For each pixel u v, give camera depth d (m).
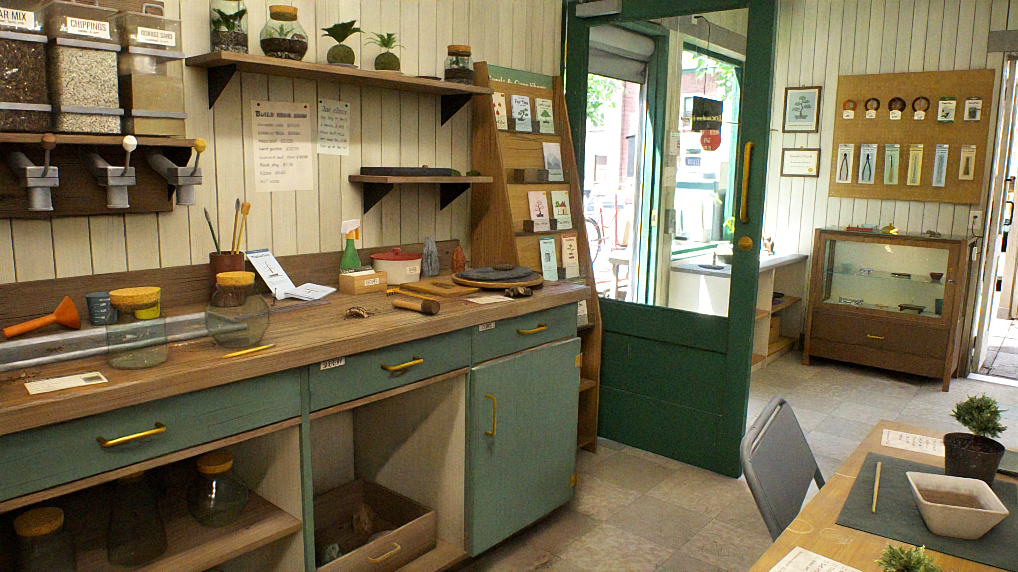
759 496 1.256
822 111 4.900
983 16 4.198
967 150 4.286
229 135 2.051
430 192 2.707
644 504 2.728
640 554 2.368
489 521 2.198
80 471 1.261
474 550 2.158
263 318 1.828
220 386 1.460
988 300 4.519
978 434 1.180
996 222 4.409
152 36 1.663
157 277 1.913
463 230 2.877
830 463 3.135
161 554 1.519
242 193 2.107
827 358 4.929
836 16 4.757
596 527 2.546
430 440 2.218
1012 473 1.285
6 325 1.642
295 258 2.248
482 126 2.757
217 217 2.062
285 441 1.694
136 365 1.382
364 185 2.446
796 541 1.054
